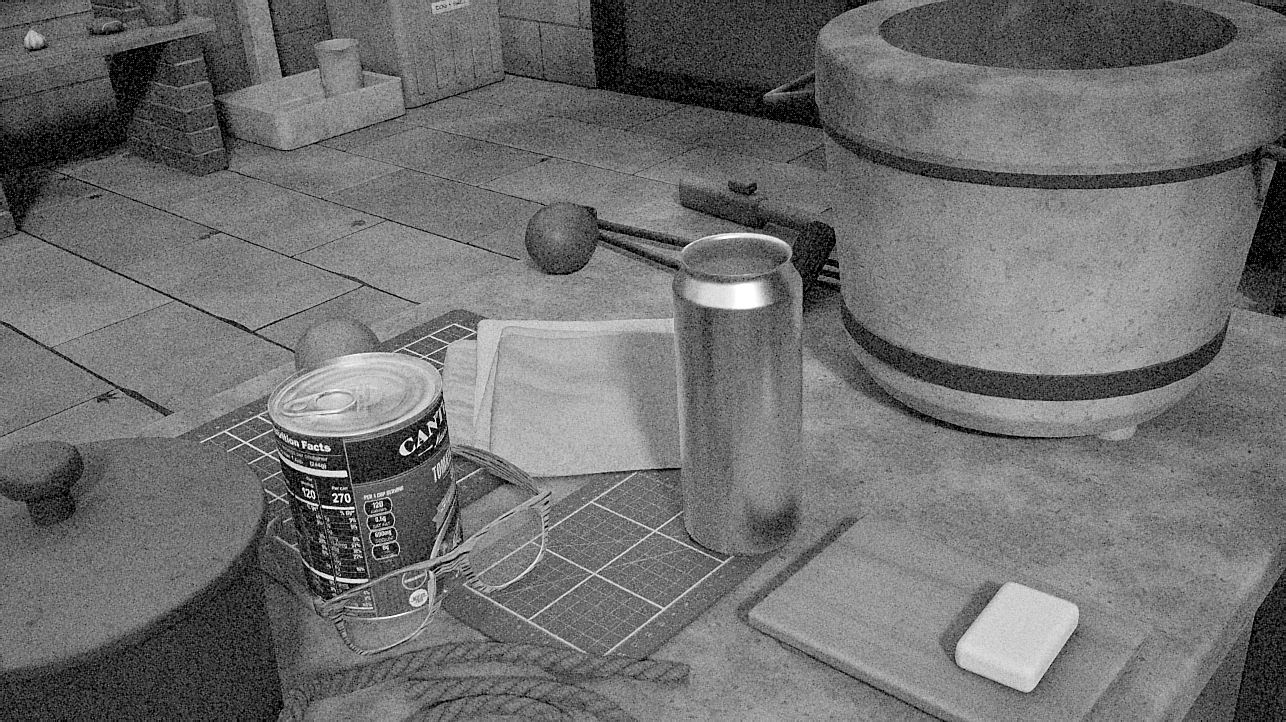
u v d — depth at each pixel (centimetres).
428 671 62.0
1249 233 72.2
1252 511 69.9
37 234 326.3
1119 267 68.1
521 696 59.1
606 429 79.4
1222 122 64.4
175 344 260.5
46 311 280.1
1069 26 83.7
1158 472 74.0
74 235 323.6
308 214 327.6
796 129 369.3
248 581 48.7
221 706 47.9
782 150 352.4
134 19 356.9
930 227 70.4
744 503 65.7
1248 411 79.5
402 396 63.7
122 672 43.9
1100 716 56.6
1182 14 78.3
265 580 69.6
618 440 78.6
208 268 297.5
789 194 319.9
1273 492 71.4
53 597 43.7
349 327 84.2
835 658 58.8
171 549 46.0
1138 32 81.1
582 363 86.2
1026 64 85.0
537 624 64.2
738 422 63.4
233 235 317.8
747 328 61.0
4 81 370.7
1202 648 60.4
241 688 48.8
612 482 75.8
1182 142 64.1
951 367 74.2
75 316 276.7
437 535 64.9
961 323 72.4
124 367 252.1
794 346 63.0
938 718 57.1
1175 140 64.0
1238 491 71.7
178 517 47.7
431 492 63.7
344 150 378.1
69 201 349.8
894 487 74.2
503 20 440.9
